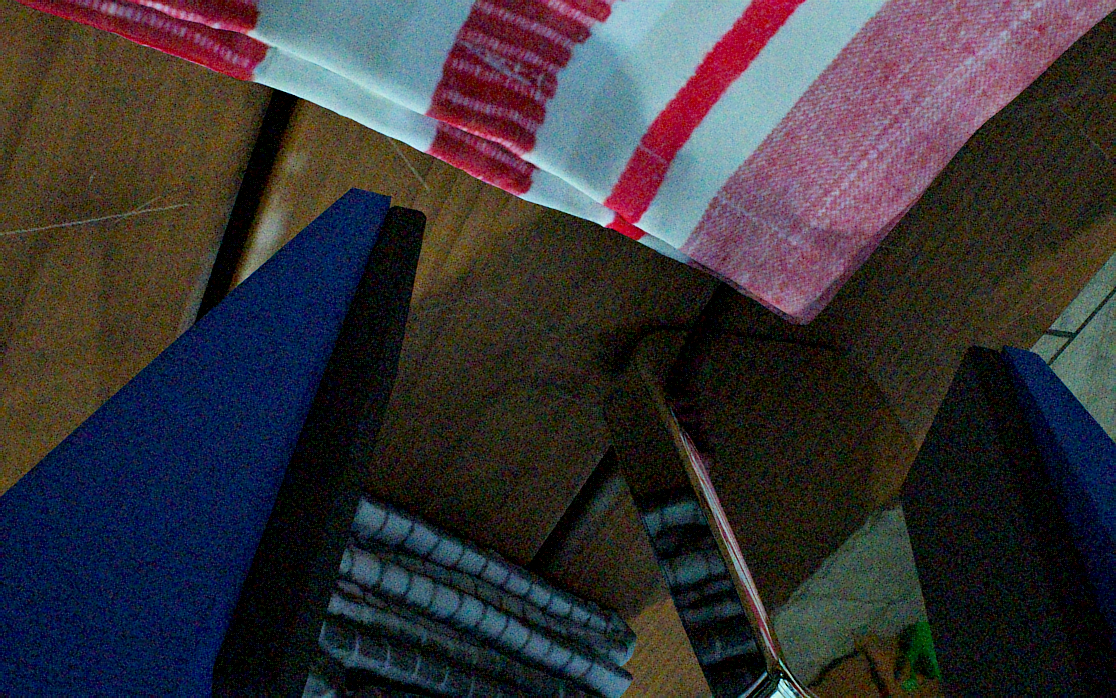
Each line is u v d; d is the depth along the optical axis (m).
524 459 0.336
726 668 0.258
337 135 0.240
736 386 0.302
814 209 0.271
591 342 0.308
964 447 0.064
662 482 0.284
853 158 0.264
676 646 0.447
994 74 0.254
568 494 0.354
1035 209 0.321
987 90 0.257
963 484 0.063
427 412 0.310
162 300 0.257
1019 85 0.256
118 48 0.211
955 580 0.061
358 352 0.053
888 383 0.361
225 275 0.275
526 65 0.225
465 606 0.331
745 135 0.255
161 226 0.243
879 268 0.320
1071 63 0.284
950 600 0.061
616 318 0.304
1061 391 0.063
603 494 0.363
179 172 0.235
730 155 0.257
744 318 0.319
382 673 0.290
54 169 0.225
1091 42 0.281
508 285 0.285
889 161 0.264
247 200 0.264
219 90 0.224
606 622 0.402
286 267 0.055
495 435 0.325
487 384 0.308
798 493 0.283
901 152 0.263
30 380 0.262
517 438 0.328
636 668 0.451
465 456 0.327
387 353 0.058
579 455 0.342
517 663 0.340
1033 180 0.312
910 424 0.382
